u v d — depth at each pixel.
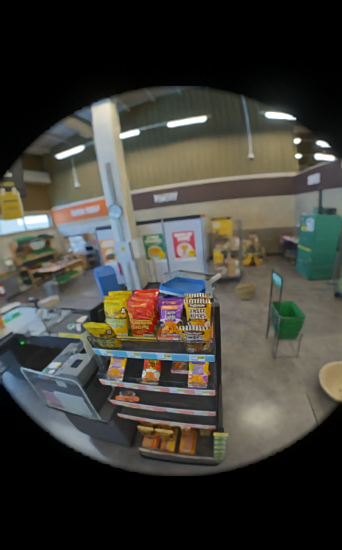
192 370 0.861
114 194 3.940
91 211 7.720
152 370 0.901
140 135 6.281
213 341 0.780
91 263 8.449
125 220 4.171
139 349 0.883
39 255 7.121
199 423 0.963
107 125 3.389
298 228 6.204
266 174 6.085
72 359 1.177
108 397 1.264
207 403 0.930
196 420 0.981
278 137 5.530
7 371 2.192
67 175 7.301
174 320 0.896
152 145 6.376
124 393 1.029
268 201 6.426
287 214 6.471
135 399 0.989
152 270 5.143
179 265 4.941
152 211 7.320
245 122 5.534
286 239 6.016
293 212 6.401
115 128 3.563
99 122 3.377
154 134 6.182
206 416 0.994
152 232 4.714
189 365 0.886
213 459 1.129
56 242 8.433
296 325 2.029
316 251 4.140
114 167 3.737
